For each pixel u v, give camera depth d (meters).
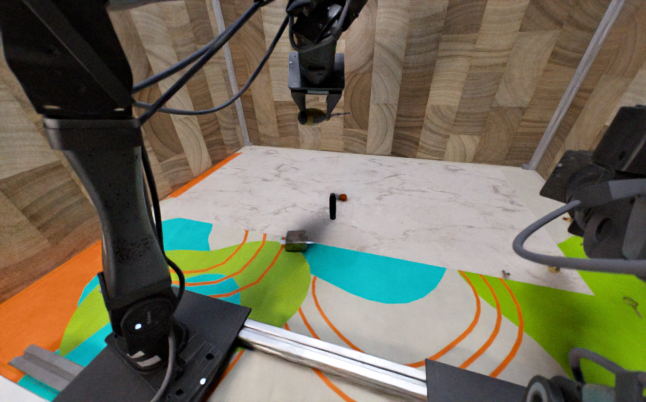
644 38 0.535
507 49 0.720
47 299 0.471
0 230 0.452
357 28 0.799
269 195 0.777
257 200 0.753
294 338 0.364
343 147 1.052
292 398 0.326
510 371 0.344
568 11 0.643
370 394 0.327
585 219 0.243
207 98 0.904
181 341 0.344
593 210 0.237
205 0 0.836
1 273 0.460
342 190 0.789
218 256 0.555
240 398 0.328
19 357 0.354
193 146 0.870
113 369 0.331
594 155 0.250
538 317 0.410
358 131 0.993
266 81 0.988
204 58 0.272
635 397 0.133
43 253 0.515
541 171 0.827
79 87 0.171
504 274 0.479
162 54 0.712
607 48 0.628
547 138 0.800
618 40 0.599
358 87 0.899
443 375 0.313
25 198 0.478
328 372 0.347
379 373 0.322
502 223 0.621
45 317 0.439
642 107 0.215
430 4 0.714
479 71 0.769
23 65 0.149
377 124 0.954
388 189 0.785
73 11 0.156
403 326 0.404
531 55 0.712
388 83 0.863
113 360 0.341
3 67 0.430
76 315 0.440
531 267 0.499
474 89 0.799
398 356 0.366
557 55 0.696
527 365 0.350
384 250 0.553
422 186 0.794
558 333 0.386
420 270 0.502
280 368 0.357
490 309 0.425
